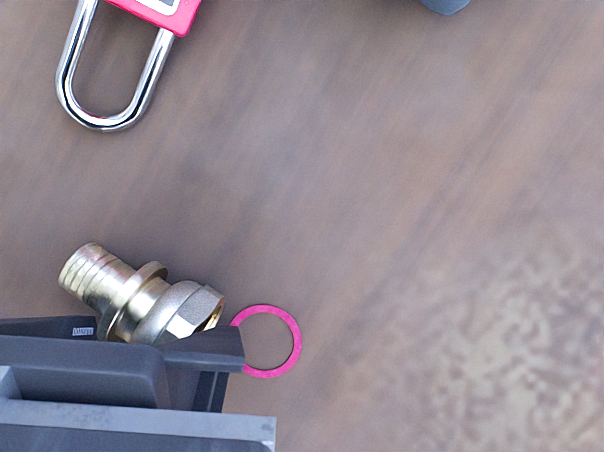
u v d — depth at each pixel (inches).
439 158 7.48
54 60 7.70
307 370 8.01
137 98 7.39
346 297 7.83
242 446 3.30
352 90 7.45
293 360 7.97
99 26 7.60
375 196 7.61
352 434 8.08
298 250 7.79
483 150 7.43
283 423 8.14
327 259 7.78
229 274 7.91
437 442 8.00
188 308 6.74
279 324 7.95
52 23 7.64
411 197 7.58
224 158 7.70
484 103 7.35
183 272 7.96
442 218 7.58
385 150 7.52
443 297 7.72
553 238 7.51
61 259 8.07
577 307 7.60
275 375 8.02
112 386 3.58
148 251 7.96
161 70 7.33
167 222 7.88
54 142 7.85
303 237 7.76
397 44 7.33
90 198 7.92
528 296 7.63
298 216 7.73
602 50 7.15
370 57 7.38
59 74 7.01
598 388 7.73
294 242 7.78
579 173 7.37
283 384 8.06
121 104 7.71
